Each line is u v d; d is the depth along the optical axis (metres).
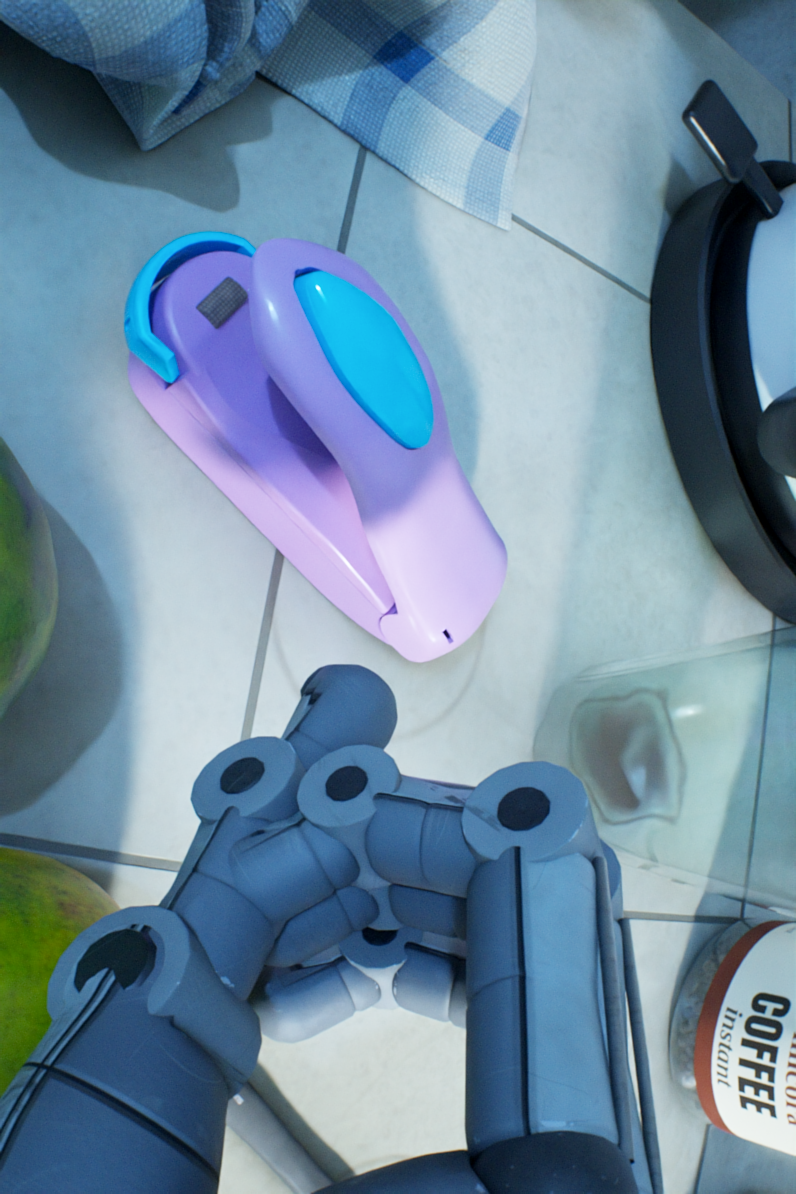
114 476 0.231
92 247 0.230
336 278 0.195
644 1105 0.123
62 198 0.227
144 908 0.134
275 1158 0.233
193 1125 0.109
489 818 0.130
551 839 0.125
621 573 0.325
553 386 0.314
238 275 0.220
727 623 0.356
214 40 0.221
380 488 0.215
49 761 0.217
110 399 0.231
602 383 0.328
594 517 0.320
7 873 0.169
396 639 0.255
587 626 0.315
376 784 0.142
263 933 0.139
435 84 0.282
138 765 0.229
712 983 0.317
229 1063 0.129
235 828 0.144
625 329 0.337
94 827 0.222
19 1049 0.146
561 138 0.328
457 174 0.296
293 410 0.230
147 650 0.232
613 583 0.323
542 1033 0.106
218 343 0.217
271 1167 0.234
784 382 0.313
